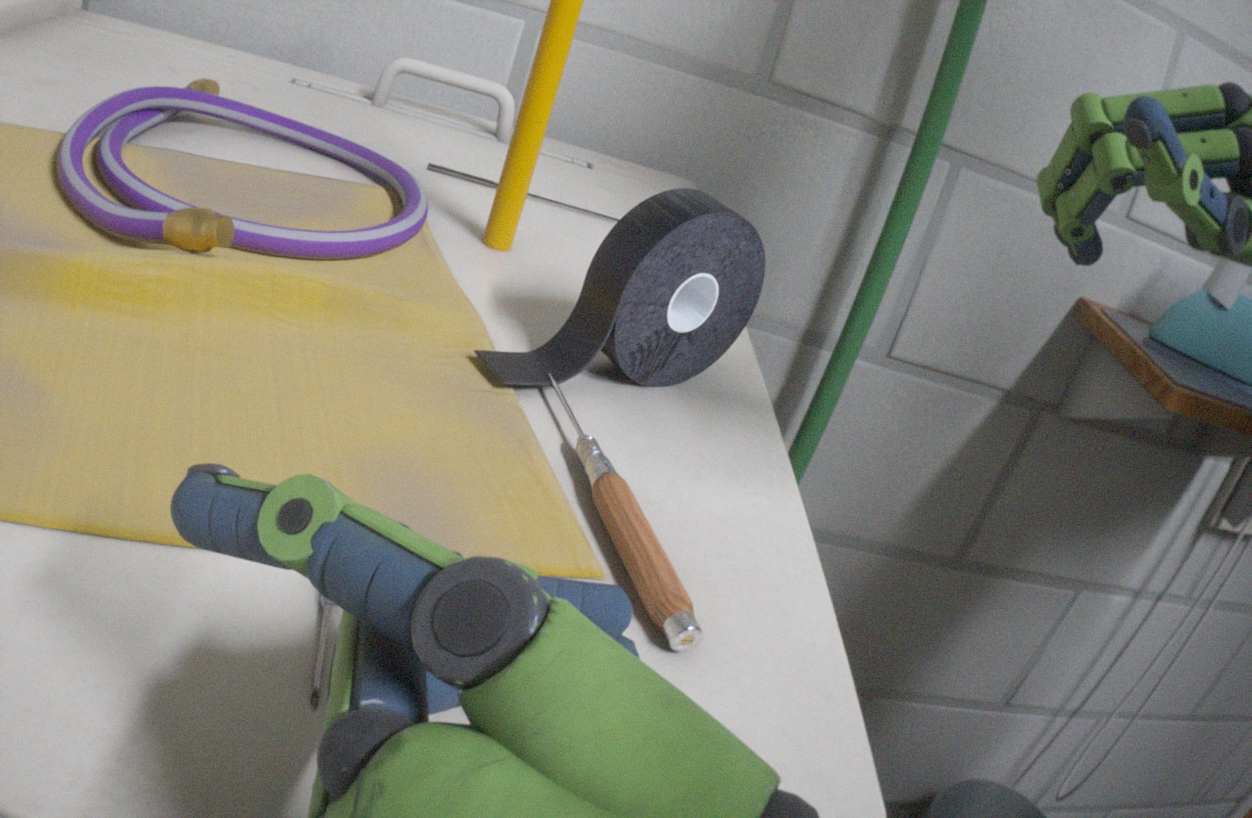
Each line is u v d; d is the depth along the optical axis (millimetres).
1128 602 921
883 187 816
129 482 275
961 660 966
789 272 850
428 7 816
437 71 744
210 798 183
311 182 554
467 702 133
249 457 306
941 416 875
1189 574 901
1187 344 688
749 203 835
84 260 365
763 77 801
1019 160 790
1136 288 808
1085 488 880
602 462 340
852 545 931
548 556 298
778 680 264
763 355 876
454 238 537
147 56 721
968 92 779
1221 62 728
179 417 315
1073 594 926
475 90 745
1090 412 792
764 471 383
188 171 519
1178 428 847
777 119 810
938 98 736
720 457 386
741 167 827
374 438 337
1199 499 869
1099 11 737
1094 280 812
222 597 245
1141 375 681
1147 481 870
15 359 315
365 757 126
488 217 540
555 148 775
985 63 769
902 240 775
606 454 368
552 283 514
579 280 528
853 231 831
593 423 388
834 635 289
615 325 402
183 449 300
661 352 423
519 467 342
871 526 921
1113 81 754
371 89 796
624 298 398
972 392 865
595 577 294
